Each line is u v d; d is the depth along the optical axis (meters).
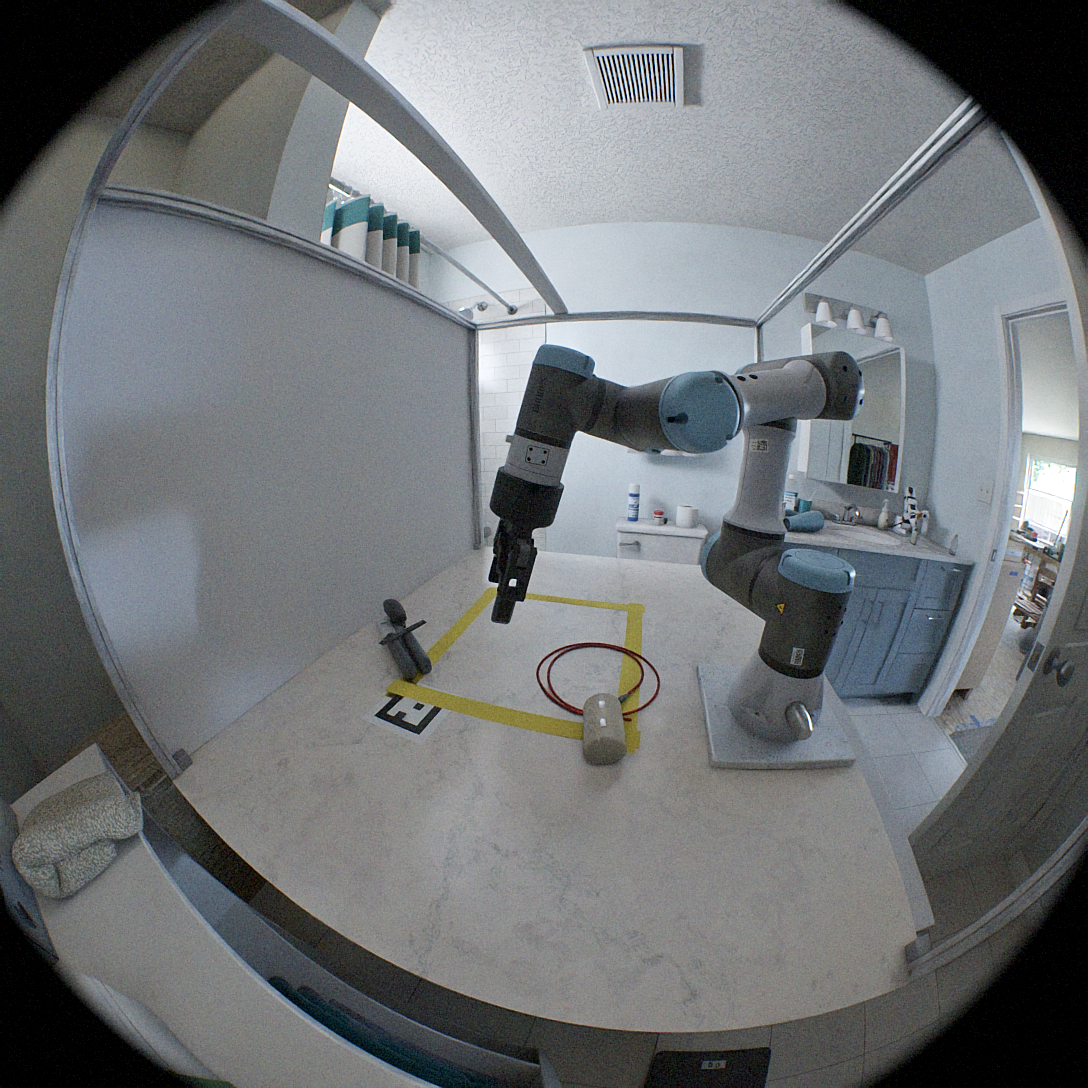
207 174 0.302
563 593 0.776
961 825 0.298
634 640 0.587
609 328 1.626
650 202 1.169
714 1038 0.242
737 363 1.480
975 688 1.032
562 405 0.325
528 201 1.243
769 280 1.265
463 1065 0.136
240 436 0.353
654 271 1.448
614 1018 0.101
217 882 0.283
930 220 0.445
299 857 0.209
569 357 0.307
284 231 0.297
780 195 0.841
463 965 0.146
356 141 0.663
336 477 0.535
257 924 0.276
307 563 0.493
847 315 1.151
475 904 0.198
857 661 1.220
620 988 0.125
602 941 0.165
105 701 0.506
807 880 0.169
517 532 0.369
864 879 0.142
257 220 0.250
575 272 1.569
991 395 0.640
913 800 0.682
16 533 0.262
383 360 0.595
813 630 0.296
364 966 0.470
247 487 0.377
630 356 1.643
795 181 0.709
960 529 0.981
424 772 0.332
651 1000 0.111
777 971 0.102
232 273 0.267
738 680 0.388
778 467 0.369
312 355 0.437
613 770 0.336
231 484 0.352
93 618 0.177
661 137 0.704
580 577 0.862
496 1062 0.146
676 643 0.571
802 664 0.308
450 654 0.554
